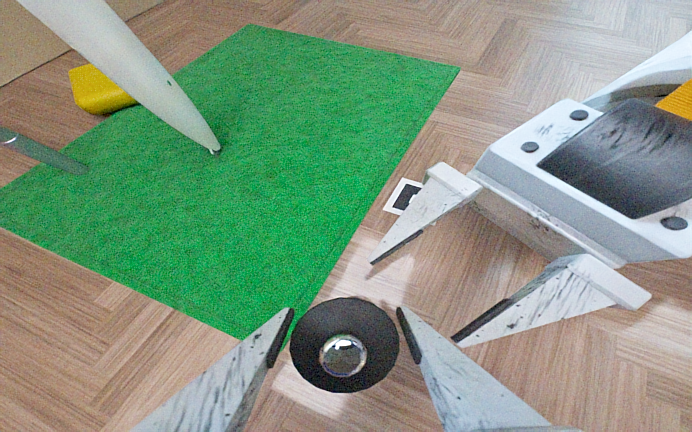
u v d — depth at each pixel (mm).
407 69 271
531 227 102
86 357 151
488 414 53
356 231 187
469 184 105
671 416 135
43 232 185
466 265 175
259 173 208
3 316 162
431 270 173
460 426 50
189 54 295
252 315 157
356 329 96
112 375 147
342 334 84
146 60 133
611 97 96
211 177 207
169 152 220
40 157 181
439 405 61
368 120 236
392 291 167
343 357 78
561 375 144
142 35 315
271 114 241
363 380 91
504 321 87
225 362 68
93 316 162
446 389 60
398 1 348
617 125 68
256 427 135
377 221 191
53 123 244
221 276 169
